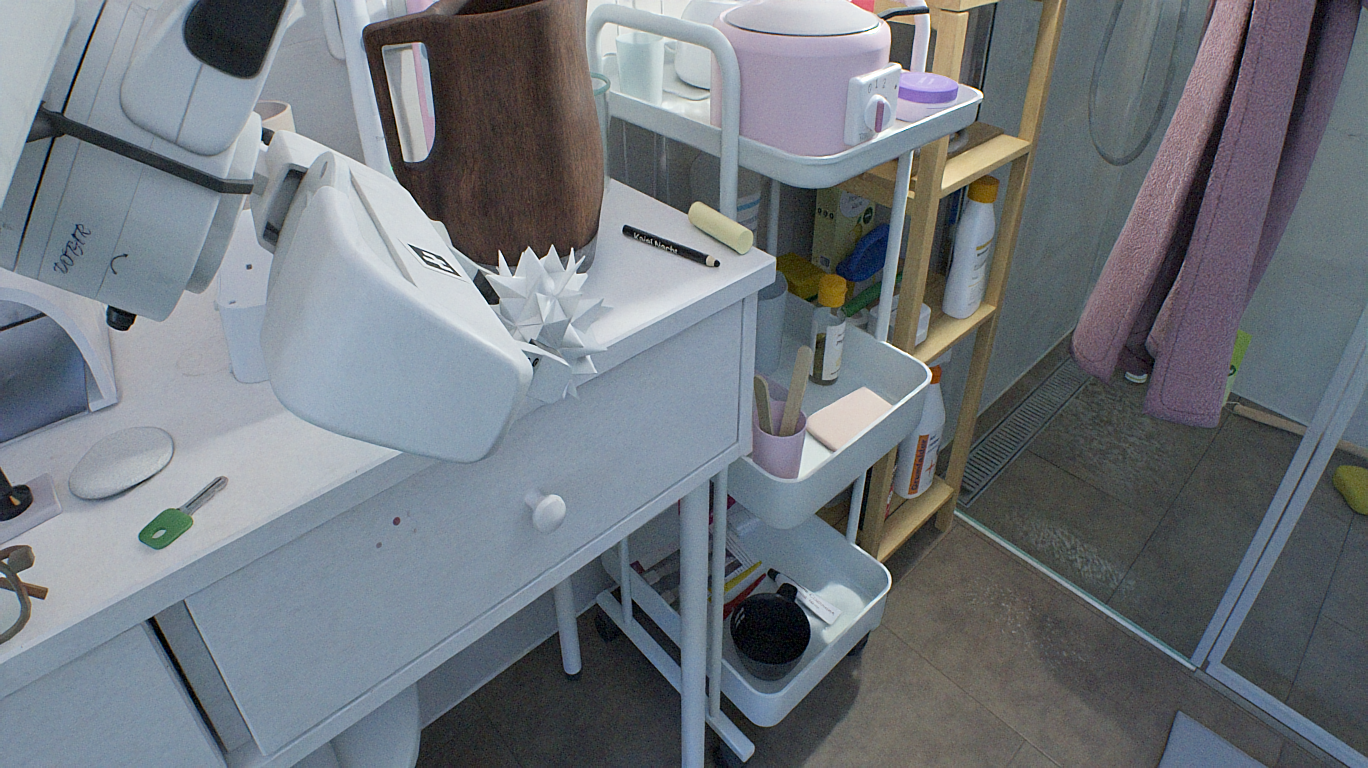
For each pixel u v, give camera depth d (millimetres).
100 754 369
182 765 406
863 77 608
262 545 380
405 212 337
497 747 1112
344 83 723
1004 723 1123
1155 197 867
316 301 220
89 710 357
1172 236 874
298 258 242
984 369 1249
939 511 1422
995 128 1097
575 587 1272
